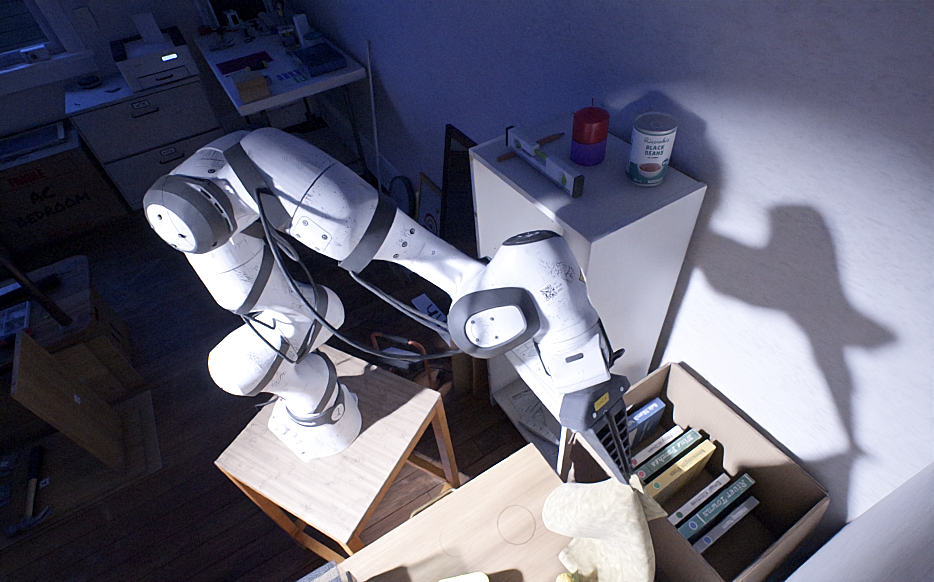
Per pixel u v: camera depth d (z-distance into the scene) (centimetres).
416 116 208.7
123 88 269.2
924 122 62.1
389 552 92.8
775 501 111.1
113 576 152.8
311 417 100.1
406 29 180.9
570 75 115.1
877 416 84.8
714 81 84.4
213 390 199.0
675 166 99.6
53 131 271.9
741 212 90.9
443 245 69.1
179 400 197.0
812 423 97.4
